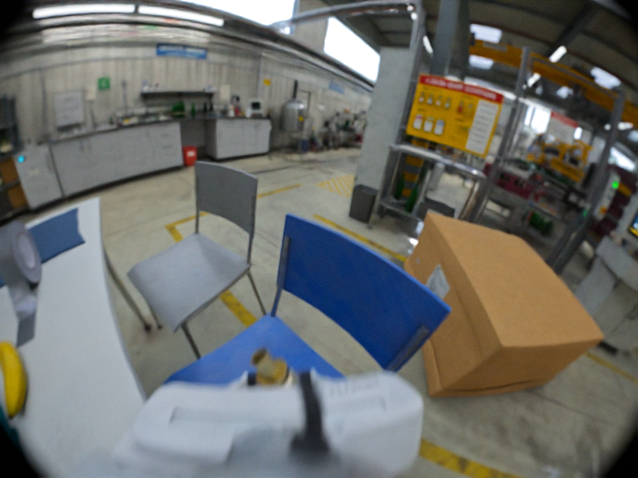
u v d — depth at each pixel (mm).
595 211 940
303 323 1071
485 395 713
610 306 696
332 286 477
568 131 954
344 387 133
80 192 1767
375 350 416
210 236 1612
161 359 710
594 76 1441
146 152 2392
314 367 489
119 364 168
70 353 139
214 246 859
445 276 979
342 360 908
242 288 1211
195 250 819
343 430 77
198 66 2789
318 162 4599
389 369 373
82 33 970
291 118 4537
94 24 1027
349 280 442
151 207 1858
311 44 4457
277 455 69
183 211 1890
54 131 1336
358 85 7067
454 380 650
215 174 791
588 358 718
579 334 459
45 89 943
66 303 194
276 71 4163
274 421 79
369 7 1990
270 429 75
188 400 99
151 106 2513
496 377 615
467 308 722
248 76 3700
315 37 4411
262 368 150
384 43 7038
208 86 3159
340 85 6253
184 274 694
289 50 3948
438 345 866
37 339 117
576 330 483
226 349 495
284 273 544
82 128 1673
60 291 204
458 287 825
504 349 477
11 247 120
